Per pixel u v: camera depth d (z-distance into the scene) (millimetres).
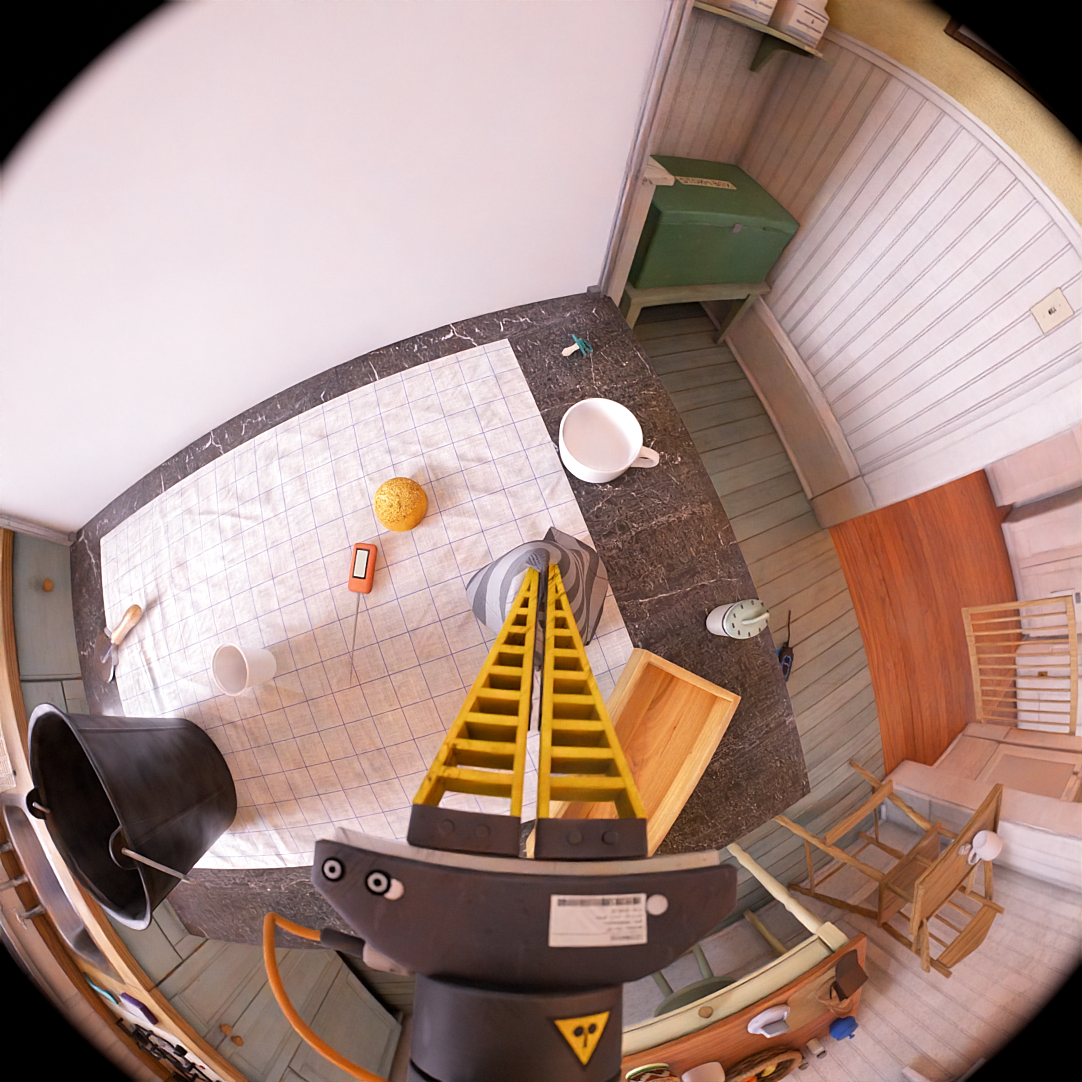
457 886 76
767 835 1163
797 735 499
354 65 132
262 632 472
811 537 1378
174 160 120
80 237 104
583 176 359
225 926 352
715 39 375
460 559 511
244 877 389
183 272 245
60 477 326
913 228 503
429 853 90
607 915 71
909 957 438
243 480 507
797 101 501
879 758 1237
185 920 333
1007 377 458
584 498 537
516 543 519
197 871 373
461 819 95
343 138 209
